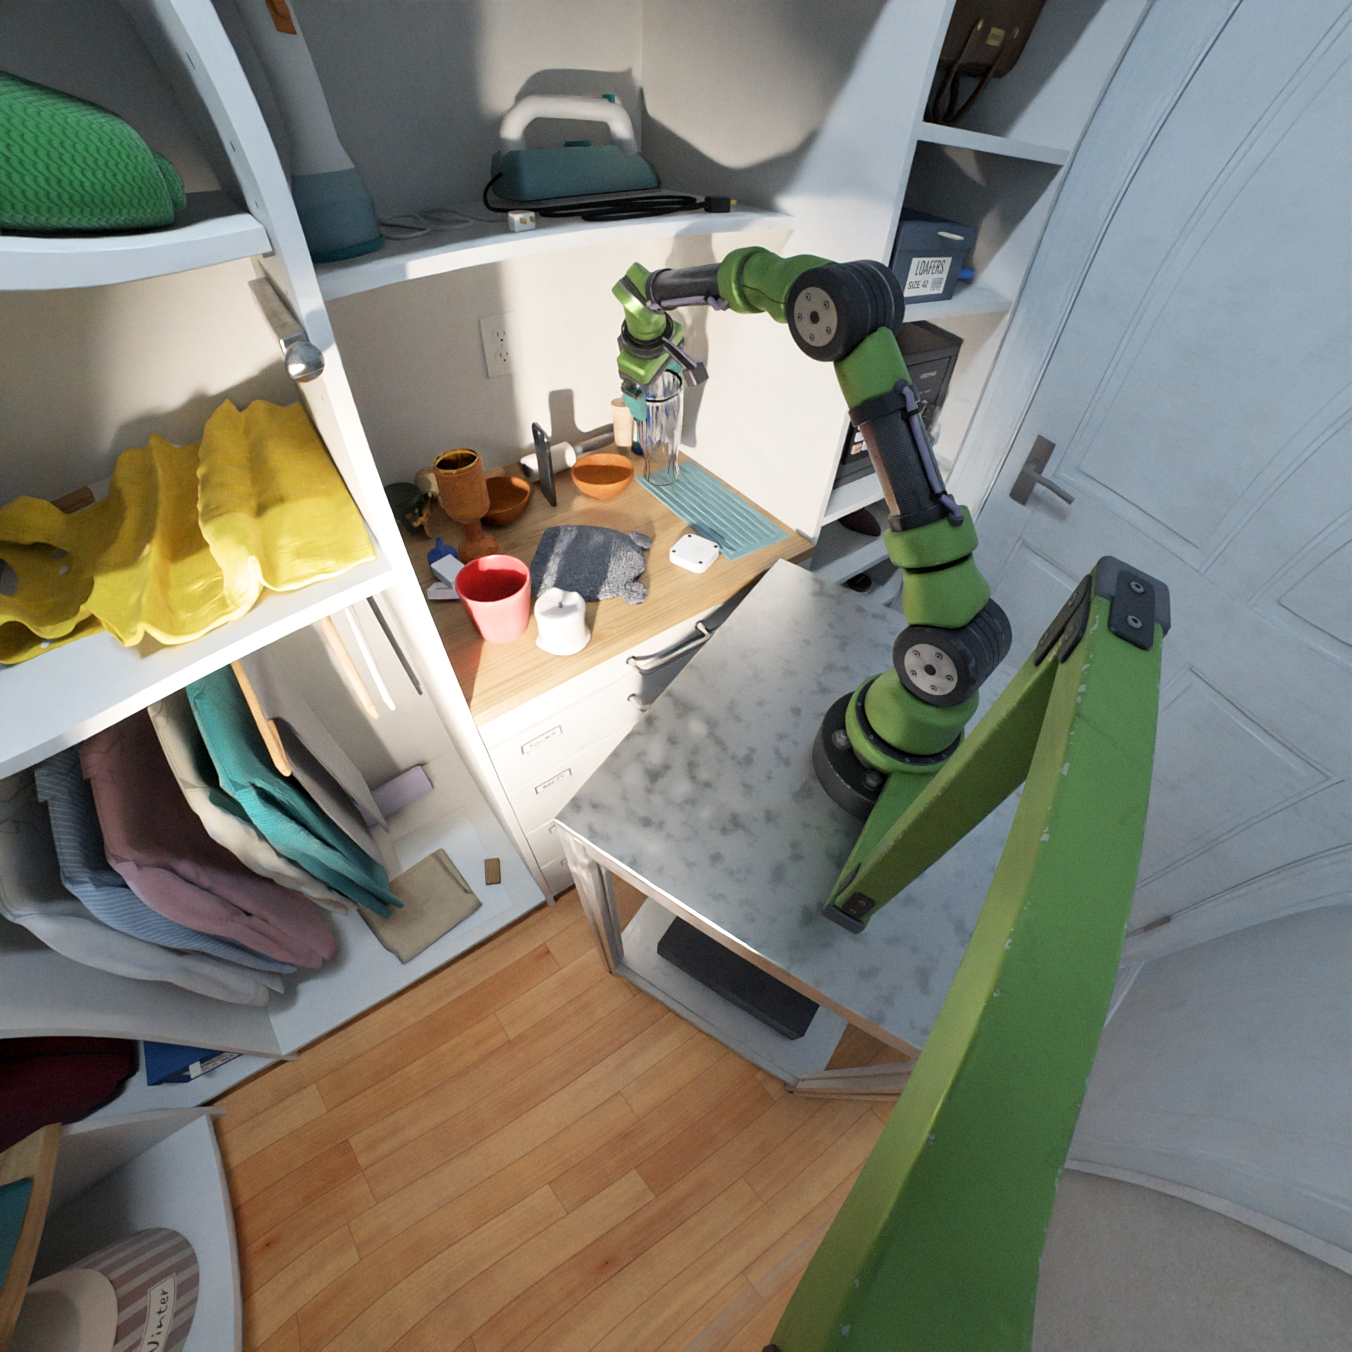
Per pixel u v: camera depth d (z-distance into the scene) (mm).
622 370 720
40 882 582
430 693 1239
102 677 441
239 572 481
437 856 1429
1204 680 911
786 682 749
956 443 1114
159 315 596
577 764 1025
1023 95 681
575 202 707
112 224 302
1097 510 959
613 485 1004
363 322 778
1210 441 738
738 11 569
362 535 557
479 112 654
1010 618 1246
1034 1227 76
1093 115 656
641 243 951
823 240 673
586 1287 923
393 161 640
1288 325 609
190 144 518
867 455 1012
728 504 1060
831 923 555
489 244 507
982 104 722
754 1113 1165
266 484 588
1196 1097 750
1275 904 911
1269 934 913
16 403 562
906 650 497
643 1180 1068
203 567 519
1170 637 937
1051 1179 80
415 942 1281
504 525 1005
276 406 752
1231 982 899
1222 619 838
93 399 605
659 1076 1214
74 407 597
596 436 1218
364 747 1413
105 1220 881
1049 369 903
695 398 1065
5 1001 569
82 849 594
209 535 495
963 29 576
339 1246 931
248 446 659
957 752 308
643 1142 1120
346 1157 1041
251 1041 1013
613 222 587
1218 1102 712
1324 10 528
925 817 326
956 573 443
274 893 994
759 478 1034
